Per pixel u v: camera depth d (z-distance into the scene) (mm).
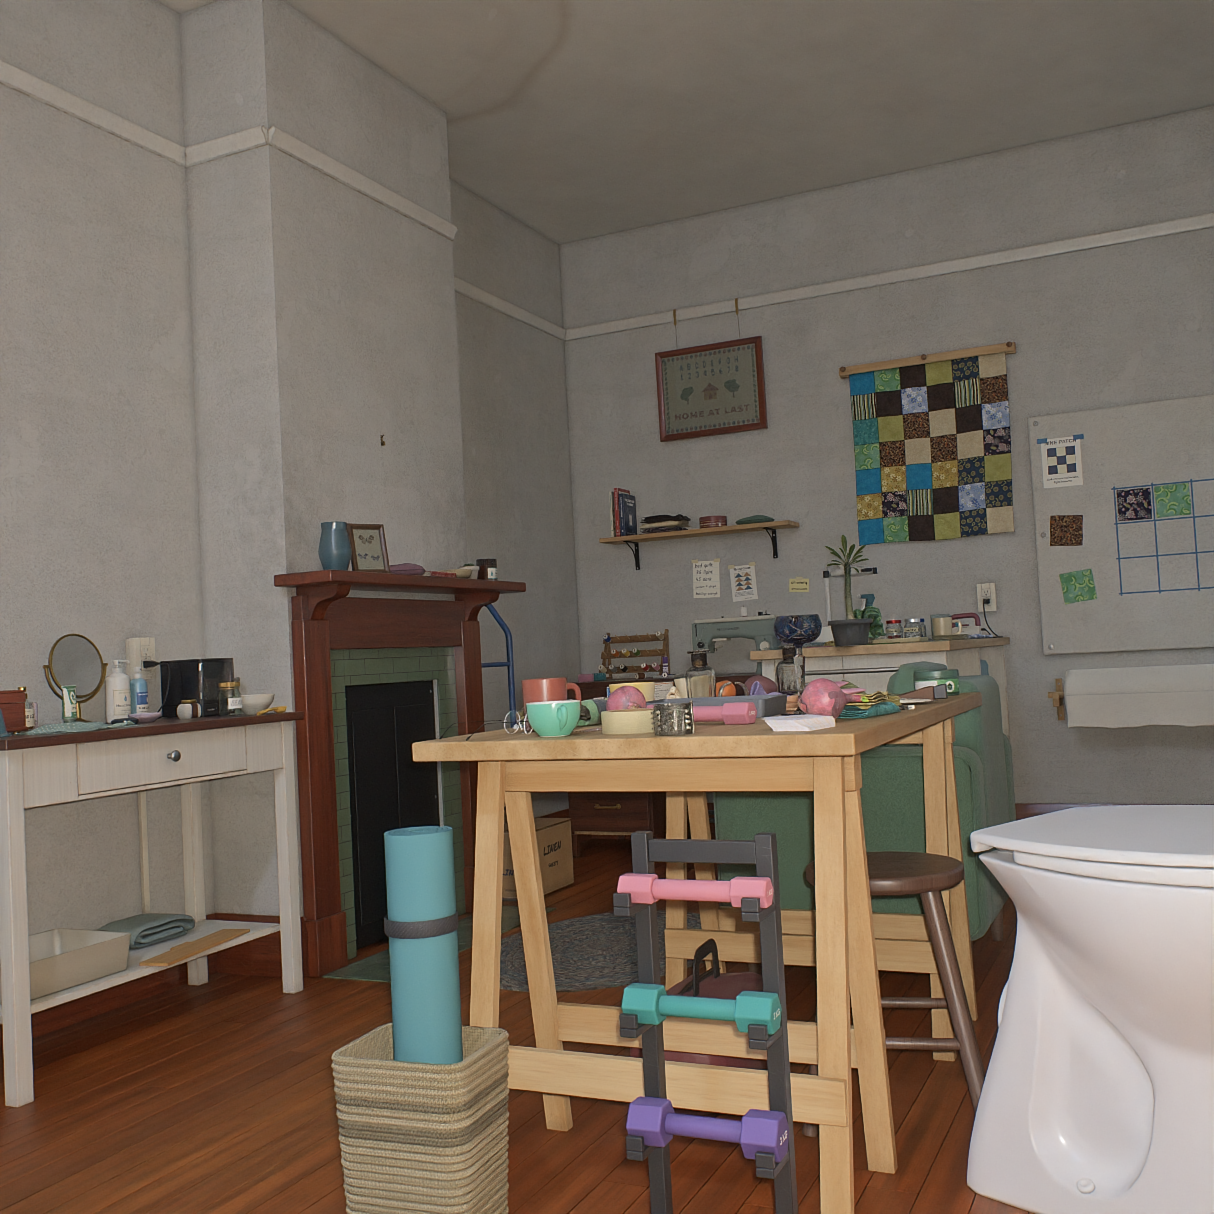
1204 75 4562
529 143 4846
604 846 5637
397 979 1821
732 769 1973
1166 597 4844
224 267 3678
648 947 1695
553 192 5368
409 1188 1763
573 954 3589
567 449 5985
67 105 3339
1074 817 1956
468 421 5160
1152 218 4916
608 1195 1982
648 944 1695
